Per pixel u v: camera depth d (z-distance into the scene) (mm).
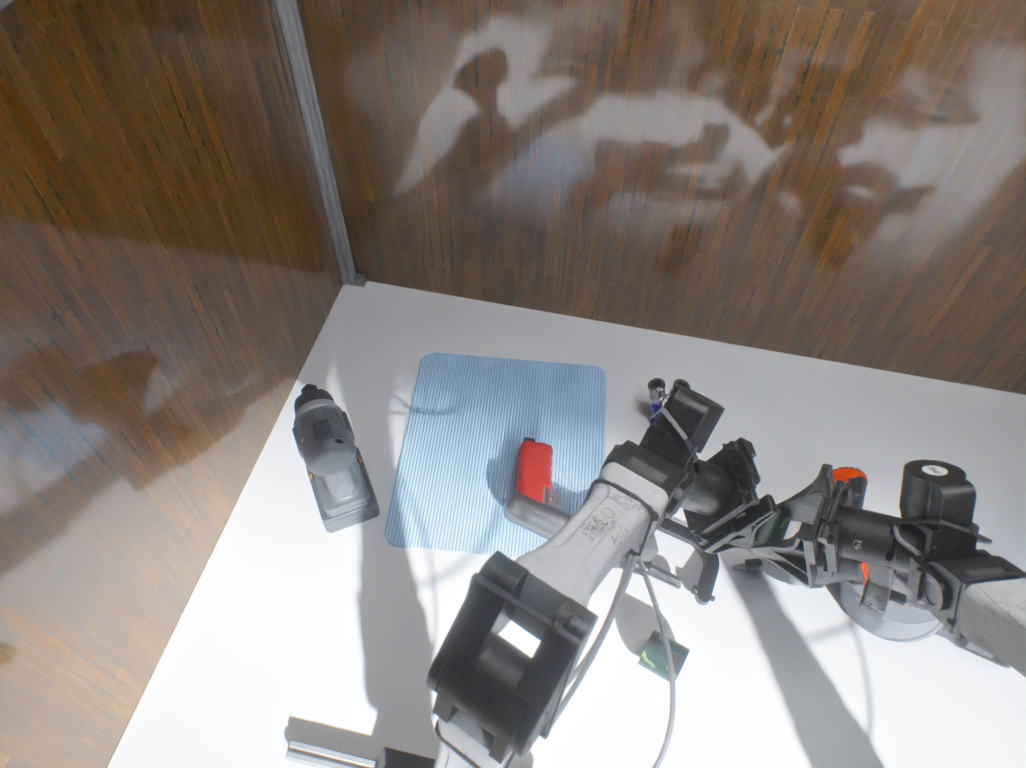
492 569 552
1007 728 937
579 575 572
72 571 768
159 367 852
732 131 981
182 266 860
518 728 558
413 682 956
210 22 827
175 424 905
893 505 1117
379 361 1259
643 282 1226
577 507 1102
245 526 1079
